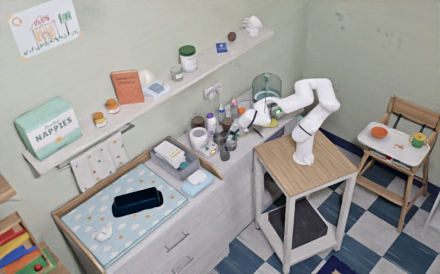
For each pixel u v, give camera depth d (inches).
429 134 123.56
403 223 126.69
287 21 125.14
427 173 125.56
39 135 73.92
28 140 73.16
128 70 83.90
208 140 105.55
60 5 71.94
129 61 88.42
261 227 122.38
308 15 132.21
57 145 77.81
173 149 102.24
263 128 111.72
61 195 91.55
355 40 124.69
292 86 145.79
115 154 93.84
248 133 110.57
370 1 114.51
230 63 114.08
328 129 153.19
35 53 72.58
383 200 133.68
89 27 78.03
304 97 82.04
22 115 74.31
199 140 103.01
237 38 107.14
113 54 84.67
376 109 132.76
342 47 129.39
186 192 95.06
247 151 105.40
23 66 72.09
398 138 112.08
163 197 93.90
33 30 70.45
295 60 139.10
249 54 118.63
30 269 86.66
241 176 109.40
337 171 97.21
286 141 105.91
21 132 73.44
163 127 105.79
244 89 124.82
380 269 115.87
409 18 109.03
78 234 88.06
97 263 81.49
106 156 91.83
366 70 127.58
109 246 85.40
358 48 125.43
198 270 110.24
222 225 108.78
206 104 114.51
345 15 122.58
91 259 81.78
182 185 95.99
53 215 90.29
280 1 118.02
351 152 150.41
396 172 140.21
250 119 85.61
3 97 71.92
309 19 132.75
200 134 107.03
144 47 89.66
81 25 76.65
